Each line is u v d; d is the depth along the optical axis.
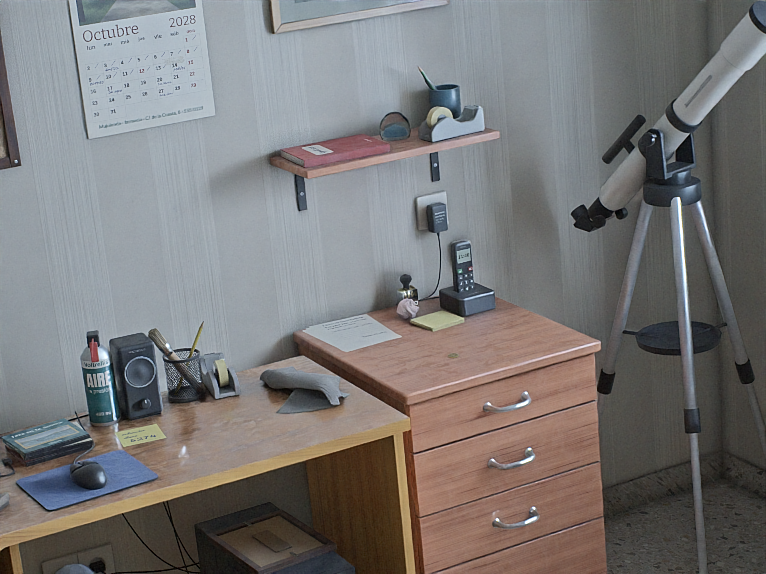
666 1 4.438
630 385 4.659
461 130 4.023
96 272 3.863
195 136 3.904
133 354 3.660
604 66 4.391
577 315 4.523
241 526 3.839
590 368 3.873
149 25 3.791
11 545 3.237
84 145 3.785
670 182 4.073
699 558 4.084
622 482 4.718
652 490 4.762
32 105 3.710
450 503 3.771
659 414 4.730
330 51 4.017
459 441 3.749
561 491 3.910
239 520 3.899
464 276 4.132
